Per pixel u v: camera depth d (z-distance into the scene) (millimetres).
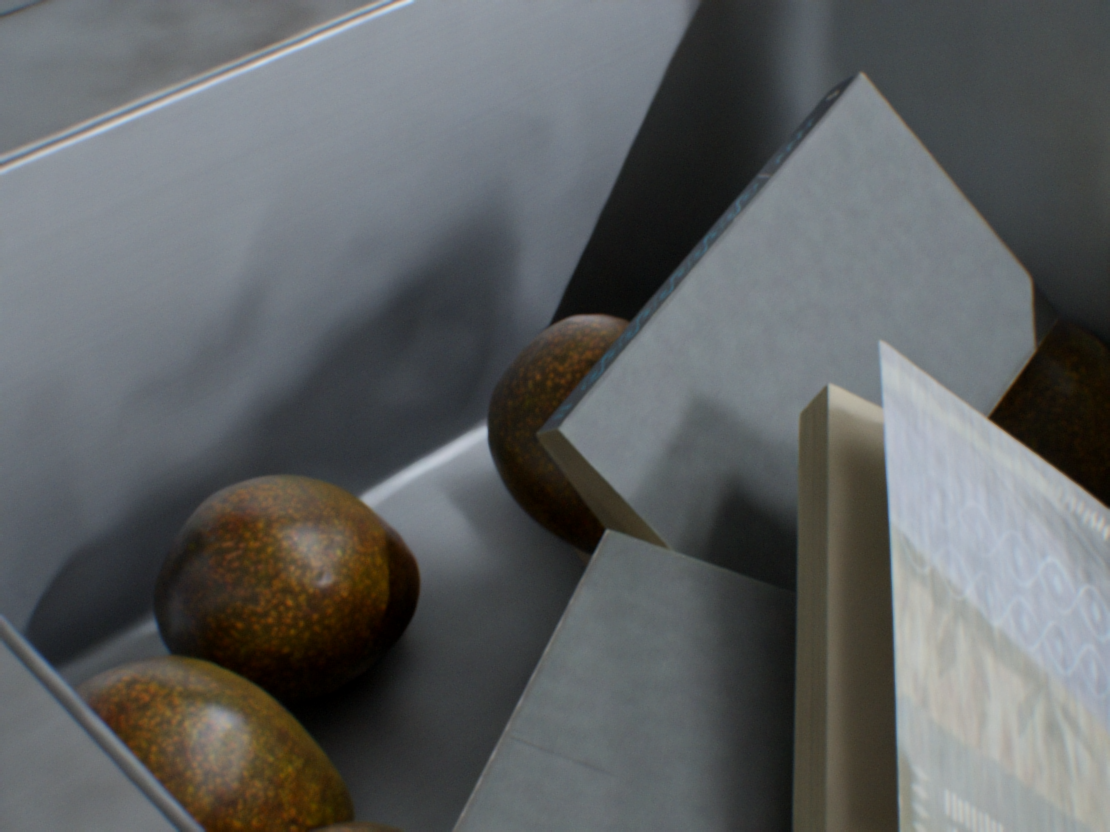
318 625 585
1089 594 524
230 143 593
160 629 596
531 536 690
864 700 463
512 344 727
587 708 484
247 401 645
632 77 708
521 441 584
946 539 487
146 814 362
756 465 558
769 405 563
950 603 471
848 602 482
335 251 643
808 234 579
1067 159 655
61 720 380
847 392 537
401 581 612
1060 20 634
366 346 673
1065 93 645
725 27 723
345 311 659
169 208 588
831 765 444
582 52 684
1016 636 485
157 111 569
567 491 580
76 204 564
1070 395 632
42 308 572
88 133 557
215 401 635
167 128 574
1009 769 451
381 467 706
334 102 615
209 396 633
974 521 502
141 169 574
